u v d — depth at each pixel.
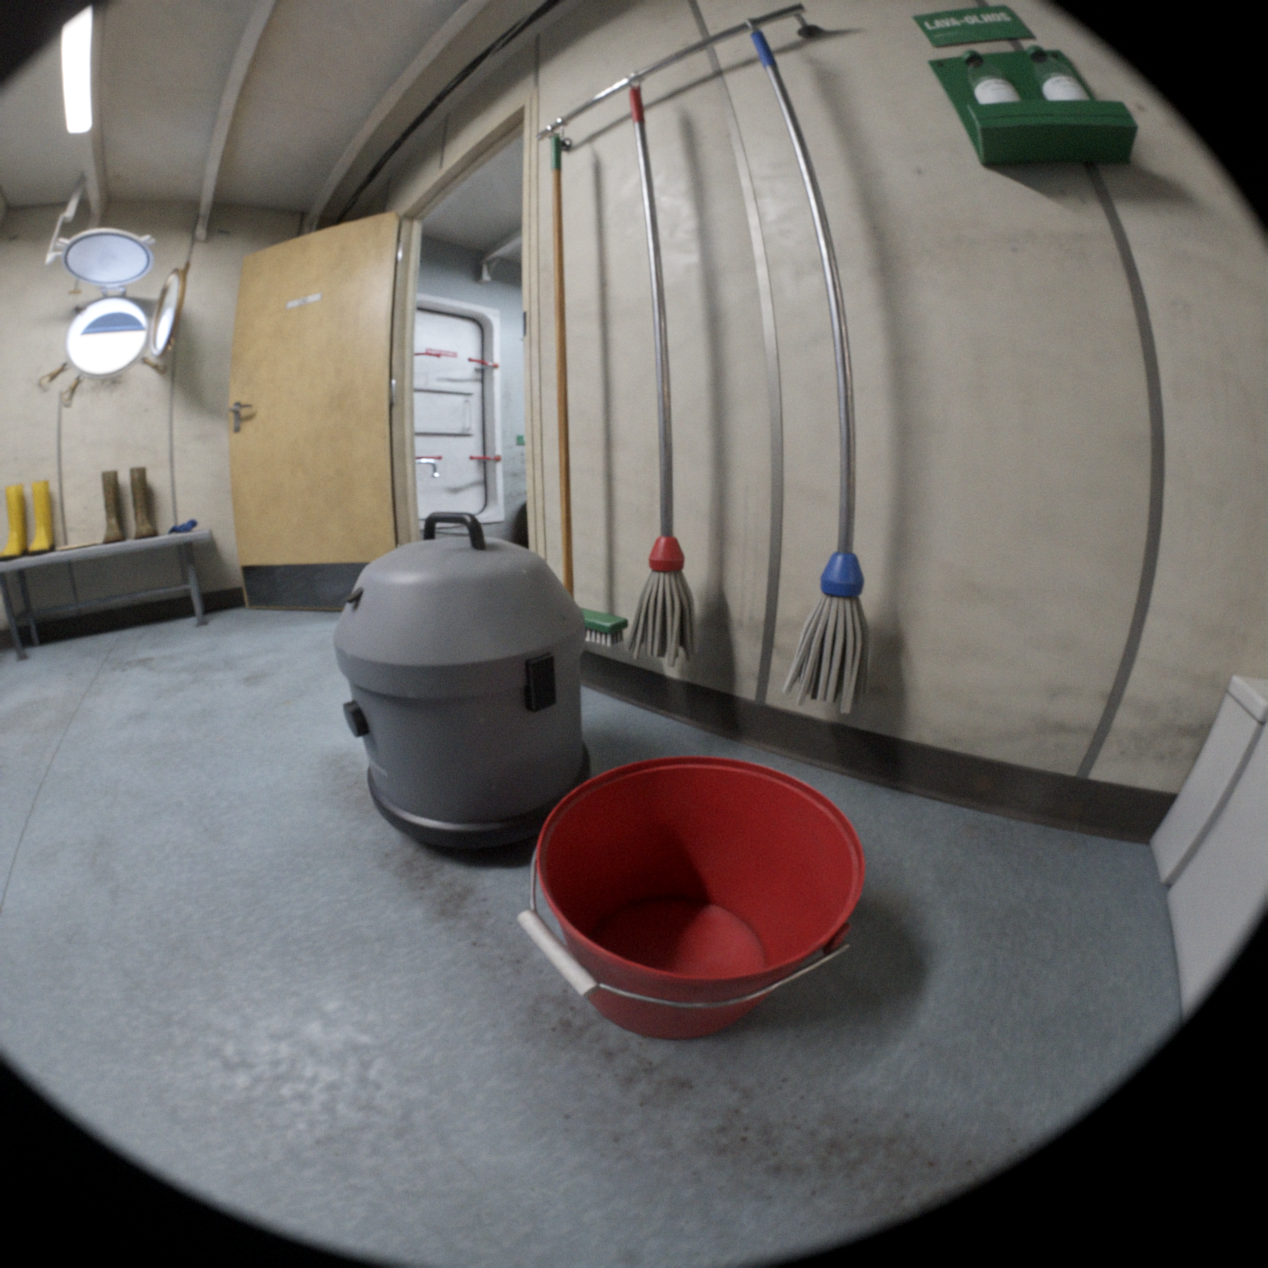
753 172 0.553
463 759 0.478
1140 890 0.180
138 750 0.650
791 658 0.726
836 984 0.276
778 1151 0.104
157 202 1.113
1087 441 0.335
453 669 0.446
